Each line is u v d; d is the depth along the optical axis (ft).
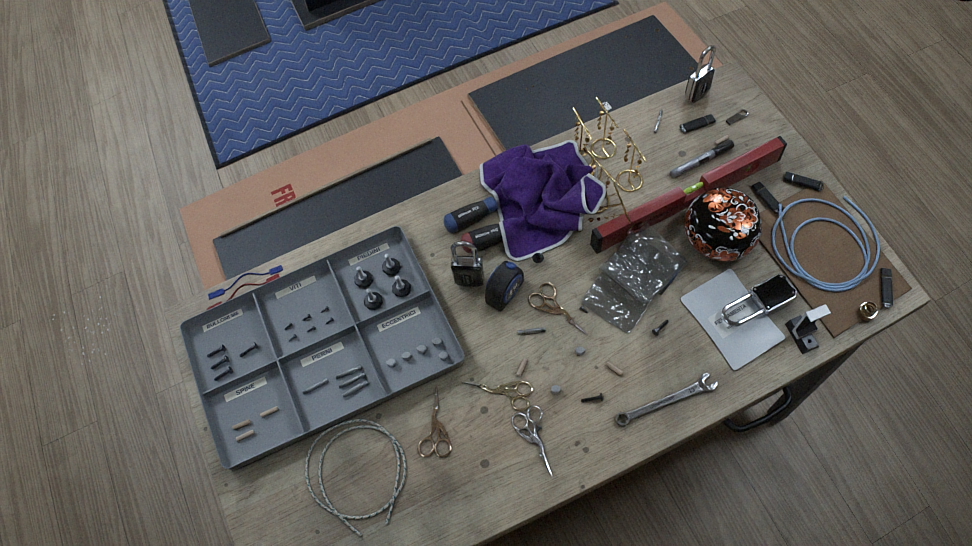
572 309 4.017
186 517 6.090
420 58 8.210
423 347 3.928
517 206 4.333
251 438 3.818
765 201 4.191
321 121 7.913
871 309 3.836
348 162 7.618
